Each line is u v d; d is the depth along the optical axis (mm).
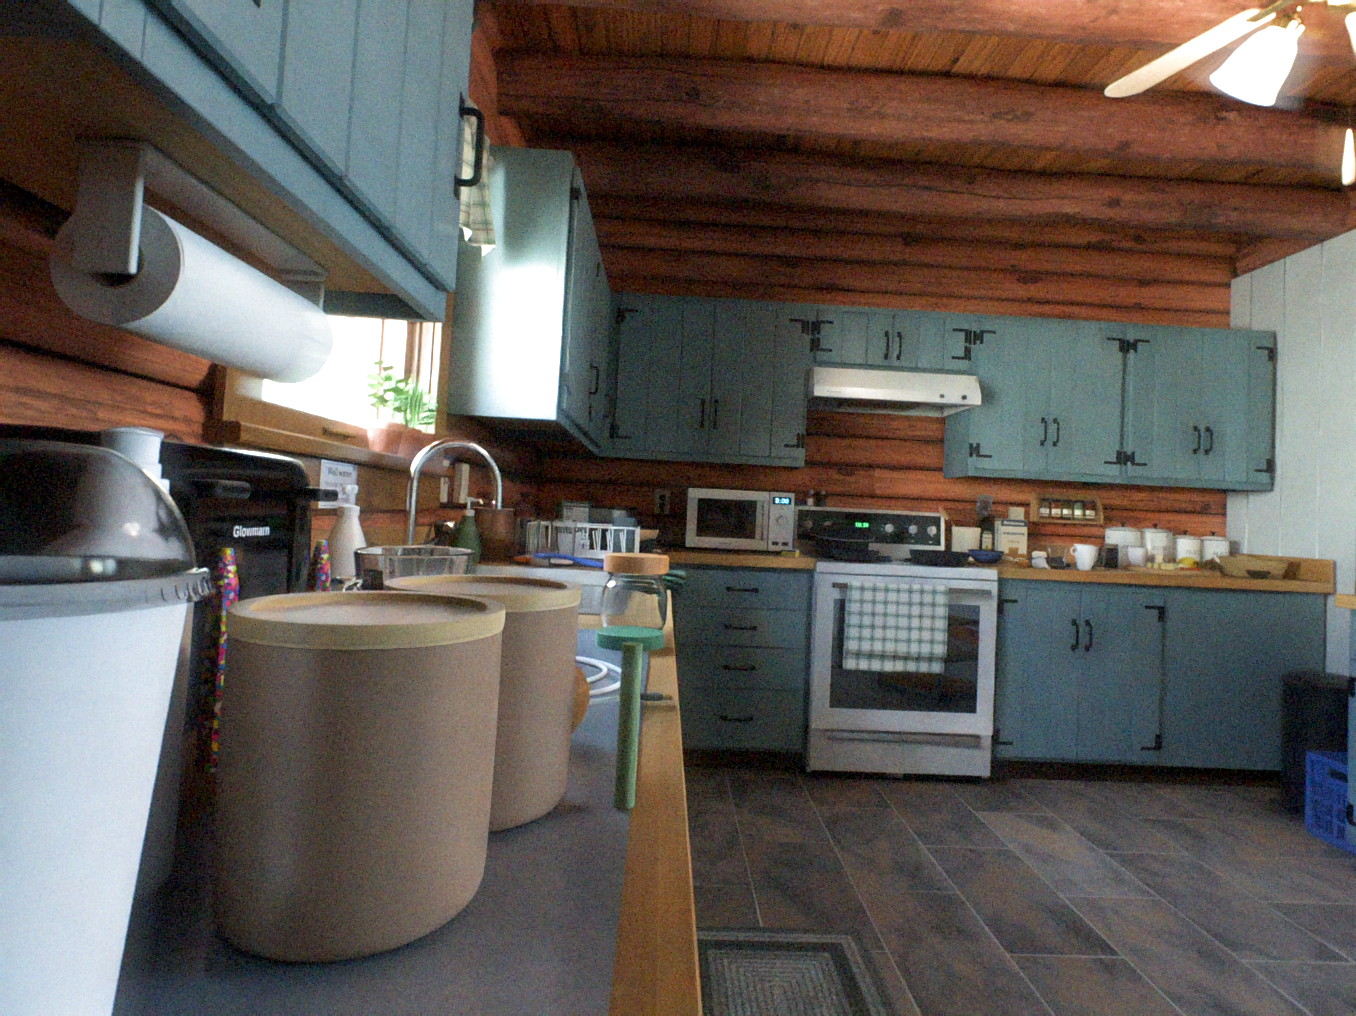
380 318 1004
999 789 3046
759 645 3076
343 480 1390
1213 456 3488
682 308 3414
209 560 477
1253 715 3172
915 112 2521
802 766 3211
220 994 232
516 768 355
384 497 1600
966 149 3092
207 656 421
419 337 1909
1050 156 3115
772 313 3428
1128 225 3248
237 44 482
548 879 314
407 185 794
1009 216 3222
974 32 2032
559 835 357
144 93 520
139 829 202
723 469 3722
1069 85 2614
